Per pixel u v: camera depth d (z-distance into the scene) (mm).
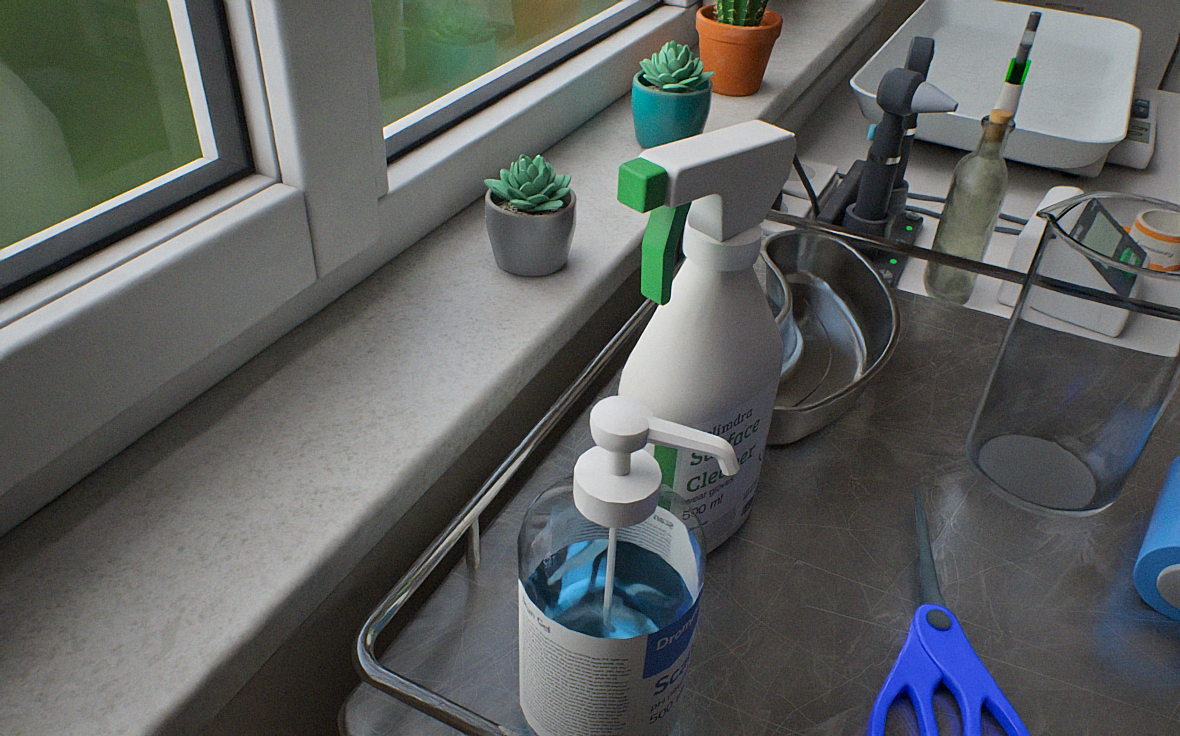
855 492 565
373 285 611
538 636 368
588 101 844
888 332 648
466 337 568
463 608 481
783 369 658
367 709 432
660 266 392
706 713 438
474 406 518
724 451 326
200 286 454
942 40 1352
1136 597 508
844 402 600
